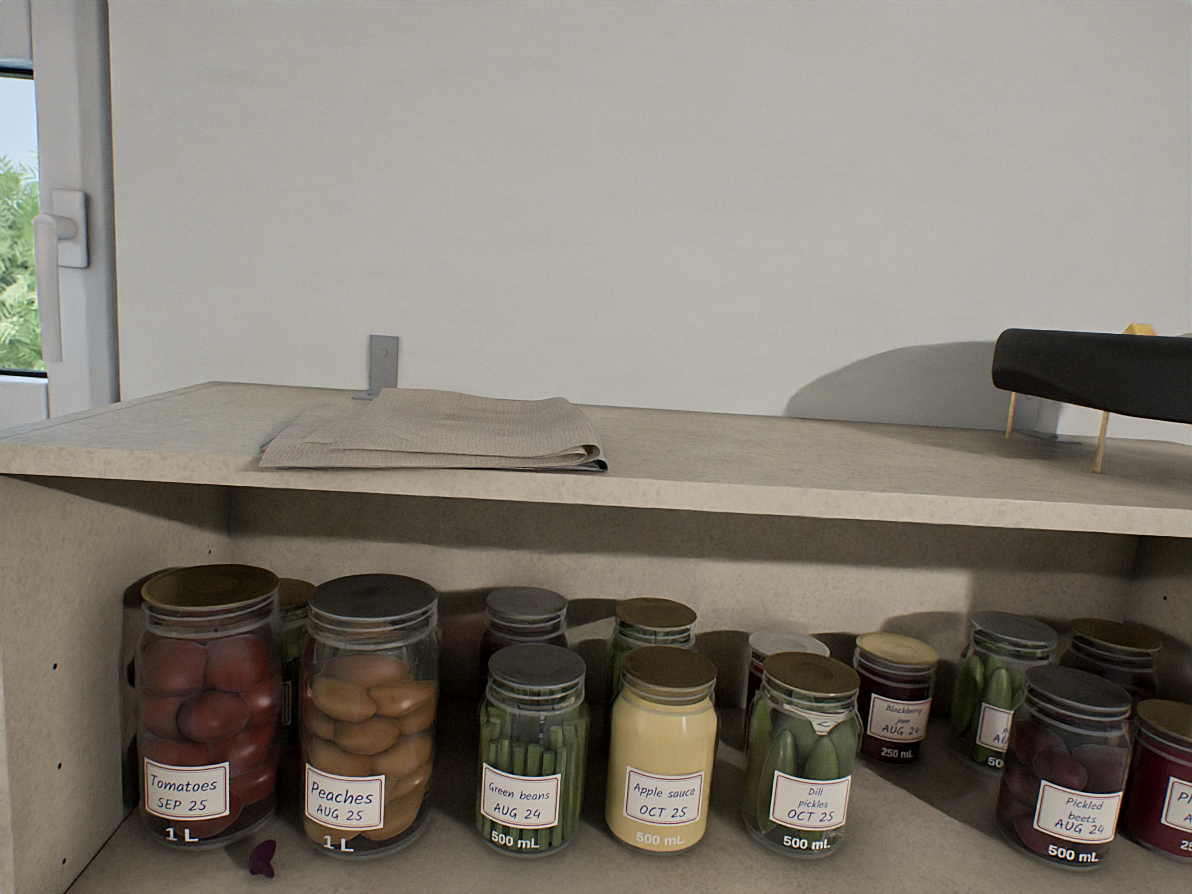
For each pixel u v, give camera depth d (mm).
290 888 509
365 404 543
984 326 744
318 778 526
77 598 489
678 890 532
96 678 516
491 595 688
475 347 720
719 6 682
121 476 408
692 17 682
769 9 685
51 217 698
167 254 691
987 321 743
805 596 774
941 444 635
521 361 725
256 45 666
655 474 438
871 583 776
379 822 530
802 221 717
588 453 434
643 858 561
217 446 429
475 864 543
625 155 699
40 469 405
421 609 529
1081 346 548
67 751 488
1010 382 643
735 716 770
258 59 668
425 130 685
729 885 540
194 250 692
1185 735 586
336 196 691
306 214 692
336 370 716
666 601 705
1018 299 741
